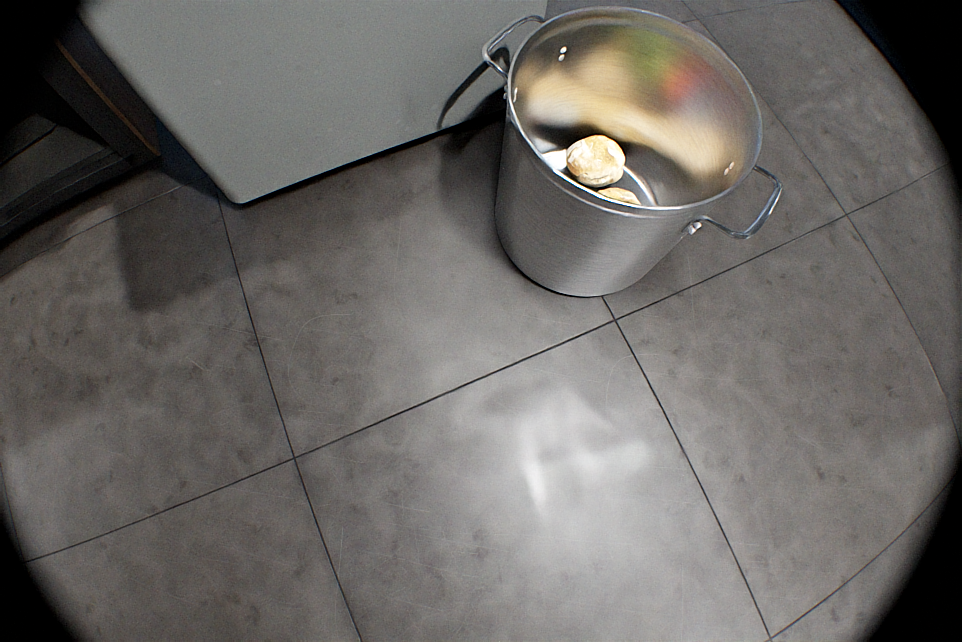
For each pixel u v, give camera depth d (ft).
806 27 3.349
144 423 2.374
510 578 2.192
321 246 2.685
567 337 2.546
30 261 2.647
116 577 2.134
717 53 1.857
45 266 2.636
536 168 1.741
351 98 2.236
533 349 2.524
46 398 2.396
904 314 2.618
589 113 2.566
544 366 2.497
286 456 2.344
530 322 2.568
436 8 1.941
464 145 2.899
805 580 2.176
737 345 2.545
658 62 2.102
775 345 2.548
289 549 2.213
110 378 2.440
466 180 2.825
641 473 2.342
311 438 2.372
